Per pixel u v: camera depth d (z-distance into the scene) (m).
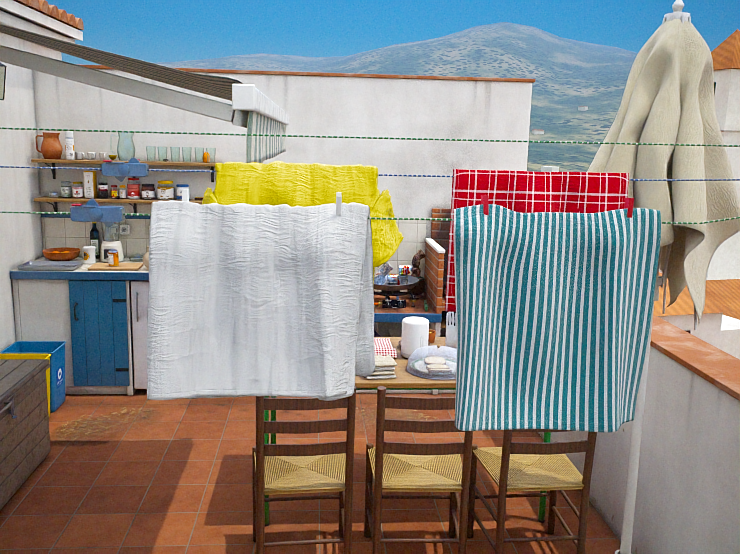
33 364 4.055
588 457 3.042
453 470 3.181
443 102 5.634
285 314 1.463
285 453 2.924
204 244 1.422
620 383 1.526
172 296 1.406
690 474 2.850
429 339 4.060
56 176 5.535
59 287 5.074
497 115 5.681
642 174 2.397
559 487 3.068
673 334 3.262
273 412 4.130
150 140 5.534
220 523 3.560
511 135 5.718
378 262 1.659
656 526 3.126
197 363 1.450
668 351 3.001
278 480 3.045
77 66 1.986
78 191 5.425
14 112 5.068
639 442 2.731
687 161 2.327
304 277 1.449
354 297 1.467
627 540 2.802
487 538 3.216
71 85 5.422
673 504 2.981
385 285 5.319
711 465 2.701
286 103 5.553
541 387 1.543
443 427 2.943
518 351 1.525
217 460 4.244
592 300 1.519
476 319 1.464
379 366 3.426
